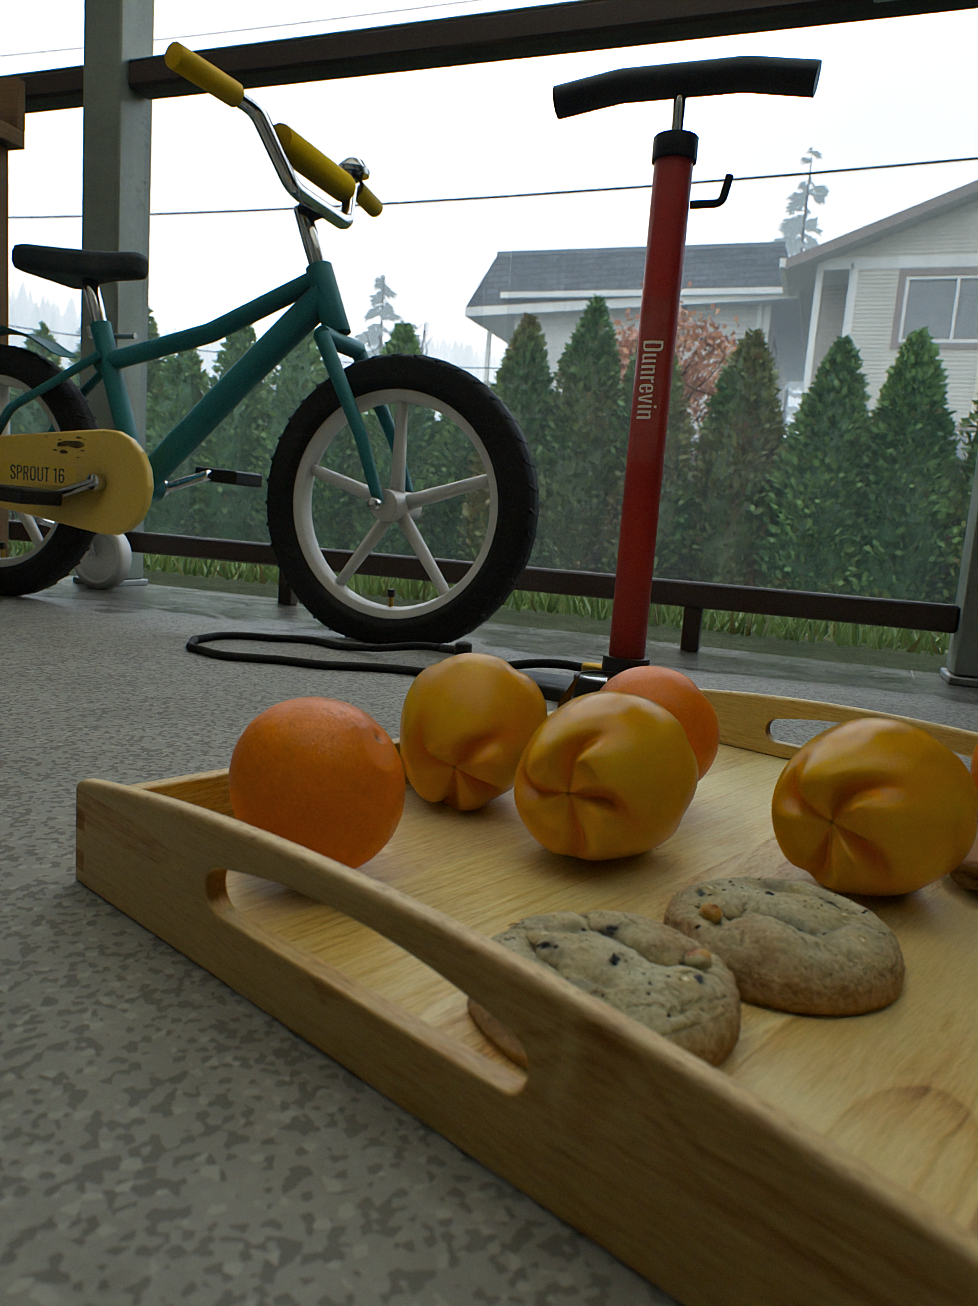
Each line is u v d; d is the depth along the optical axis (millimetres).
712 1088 203
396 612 1243
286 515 1278
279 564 1294
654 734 426
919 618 1307
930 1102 273
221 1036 304
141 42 1690
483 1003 247
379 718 798
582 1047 225
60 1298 201
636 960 299
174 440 1335
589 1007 226
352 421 1184
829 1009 316
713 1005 284
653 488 908
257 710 794
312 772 362
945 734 619
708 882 383
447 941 255
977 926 406
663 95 874
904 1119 264
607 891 415
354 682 959
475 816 507
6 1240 215
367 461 1185
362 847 375
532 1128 238
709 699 737
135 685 862
